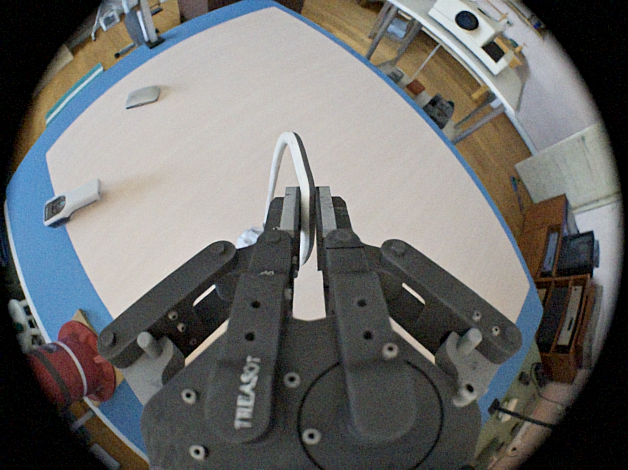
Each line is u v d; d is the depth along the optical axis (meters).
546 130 1.843
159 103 0.480
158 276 0.423
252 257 0.076
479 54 0.425
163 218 0.445
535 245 1.432
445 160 0.635
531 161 1.759
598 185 1.056
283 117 0.542
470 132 0.630
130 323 0.052
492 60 0.408
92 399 0.293
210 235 0.462
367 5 2.066
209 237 0.461
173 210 0.453
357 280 0.062
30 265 0.317
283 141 0.137
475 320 0.054
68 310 0.344
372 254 0.084
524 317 0.635
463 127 1.881
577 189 1.361
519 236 1.838
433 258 0.564
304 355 0.051
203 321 0.077
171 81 0.497
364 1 1.925
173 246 0.441
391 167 0.581
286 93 0.557
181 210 0.457
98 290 0.379
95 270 0.385
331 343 0.054
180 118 0.487
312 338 0.055
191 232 0.454
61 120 0.395
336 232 0.086
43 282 0.328
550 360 0.718
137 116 0.462
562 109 1.427
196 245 0.453
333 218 0.094
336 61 0.619
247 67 0.550
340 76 0.608
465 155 1.801
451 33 0.450
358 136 0.577
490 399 0.546
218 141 0.498
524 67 1.534
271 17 0.615
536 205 1.708
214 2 0.949
